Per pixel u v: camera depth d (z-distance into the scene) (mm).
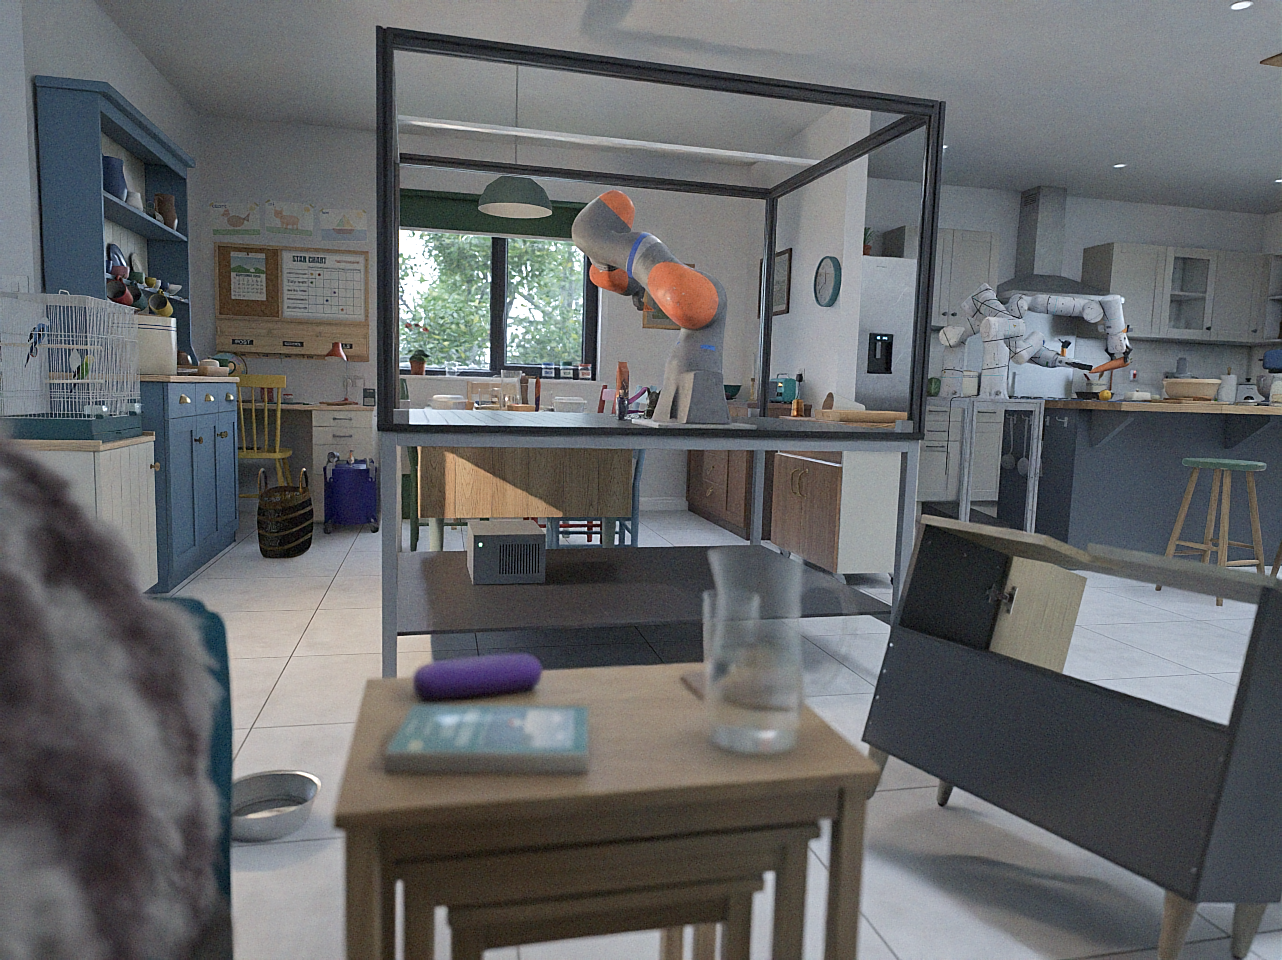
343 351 5744
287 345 5661
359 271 5771
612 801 824
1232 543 4108
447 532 5209
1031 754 1488
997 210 6813
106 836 581
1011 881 1618
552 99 4976
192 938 810
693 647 3030
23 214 3249
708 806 863
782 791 865
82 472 2882
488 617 2487
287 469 5486
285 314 5696
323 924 1429
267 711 2333
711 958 1227
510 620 2462
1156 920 1510
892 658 1775
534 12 3822
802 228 5416
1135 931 1477
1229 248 7351
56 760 554
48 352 3364
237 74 4720
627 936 1422
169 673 812
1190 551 4192
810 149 5304
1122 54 4088
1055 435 4679
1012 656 1998
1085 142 5492
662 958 1215
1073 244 7003
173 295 4191
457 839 808
